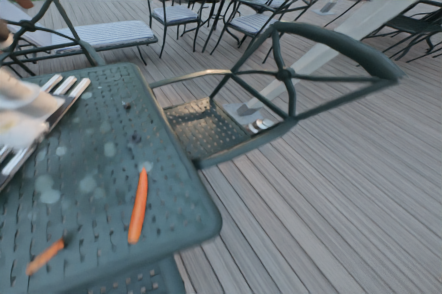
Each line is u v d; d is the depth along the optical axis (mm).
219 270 757
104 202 326
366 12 502
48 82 516
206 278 741
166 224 303
